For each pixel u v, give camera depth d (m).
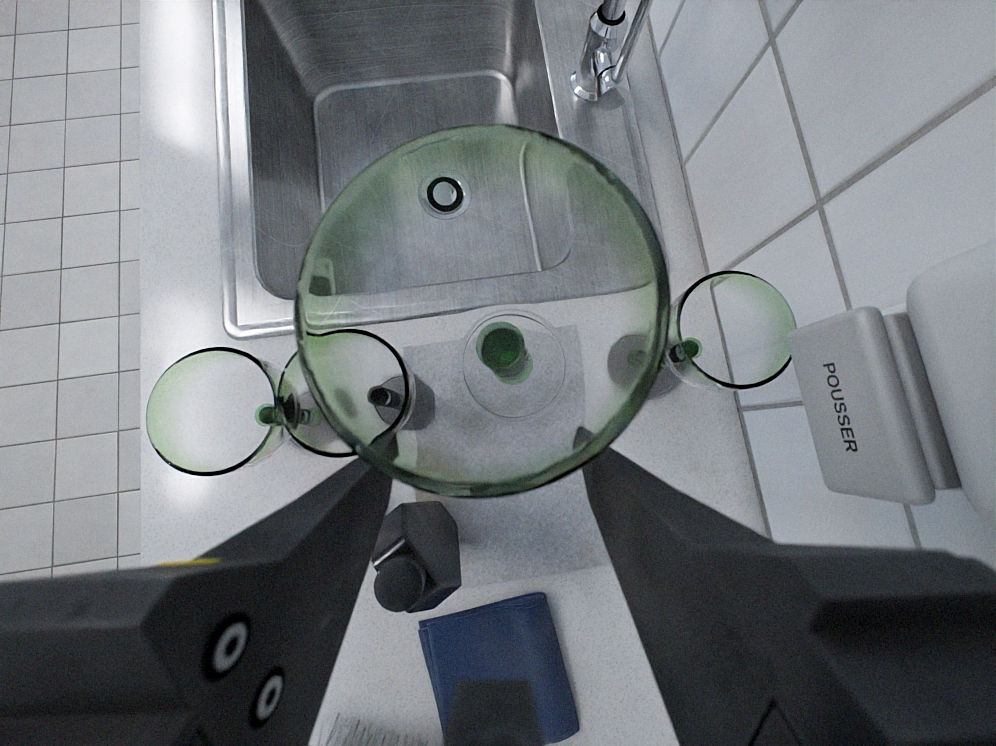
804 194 0.309
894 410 0.167
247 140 0.460
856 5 0.252
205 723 0.052
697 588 0.069
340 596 0.089
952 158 0.214
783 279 0.341
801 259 0.320
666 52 0.469
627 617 0.390
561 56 0.486
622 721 0.375
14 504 1.239
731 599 0.061
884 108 0.244
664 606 0.080
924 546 0.256
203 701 0.051
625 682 0.380
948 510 0.239
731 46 0.365
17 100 1.458
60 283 1.355
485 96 0.671
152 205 0.447
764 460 0.397
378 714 0.372
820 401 0.201
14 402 1.288
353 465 0.102
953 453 0.154
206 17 0.487
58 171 1.418
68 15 1.521
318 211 0.621
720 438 0.419
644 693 0.379
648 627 0.087
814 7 0.280
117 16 1.523
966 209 0.211
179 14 0.486
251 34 0.499
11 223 1.385
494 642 0.377
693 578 0.070
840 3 0.262
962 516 0.232
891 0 0.233
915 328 0.160
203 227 0.444
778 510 0.386
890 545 0.278
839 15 0.264
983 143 0.201
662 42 0.475
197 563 0.064
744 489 0.411
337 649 0.088
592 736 0.373
